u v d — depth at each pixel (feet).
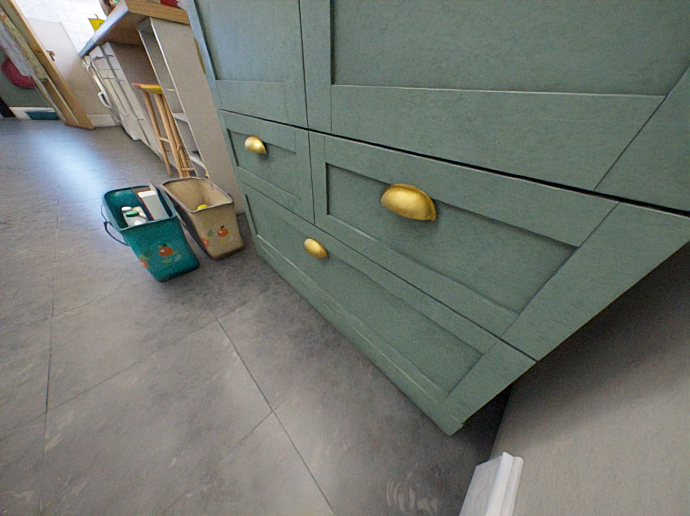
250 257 3.485
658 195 0.566
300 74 1.253
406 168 1.031
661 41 0.494
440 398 1.621
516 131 0.705
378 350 1.997
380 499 1.478
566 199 0.689
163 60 3.516
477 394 1.329
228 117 2.156
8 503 1.400
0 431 1.671
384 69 0.937
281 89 1.424
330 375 2.100
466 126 0.794
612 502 0.716
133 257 3.344
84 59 9.757
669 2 0.471
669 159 0.533
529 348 0.977
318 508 1.433
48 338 2.263
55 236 3.676
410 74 0.875
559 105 0.619
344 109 1.140
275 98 1.508
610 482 0.757
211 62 1.949
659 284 1.101
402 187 1.081
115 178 5.907
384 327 1.801
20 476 1.492
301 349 2.294
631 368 0.954
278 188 2.057
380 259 1.439
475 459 1.666
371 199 1.305
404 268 1.317
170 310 2.606
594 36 0.550
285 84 1.377
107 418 1.758
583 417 1.040
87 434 1.676
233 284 2.994
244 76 1.705
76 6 9.851
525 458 1.264
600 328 1.337
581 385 1.188
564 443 1.055
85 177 5.850
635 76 0.533
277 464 1.589
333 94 1.149
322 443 1.695
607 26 0.532
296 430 1.751
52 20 9.619
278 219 2.406
